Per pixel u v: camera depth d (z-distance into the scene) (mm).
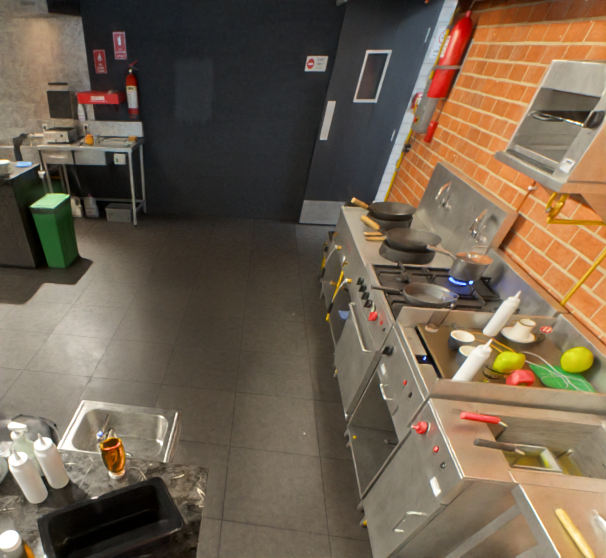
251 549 1936
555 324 1644
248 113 4676
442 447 1269
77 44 4467
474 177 2574
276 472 2280
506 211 2046
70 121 4851
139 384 2875
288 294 3878
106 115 4930
